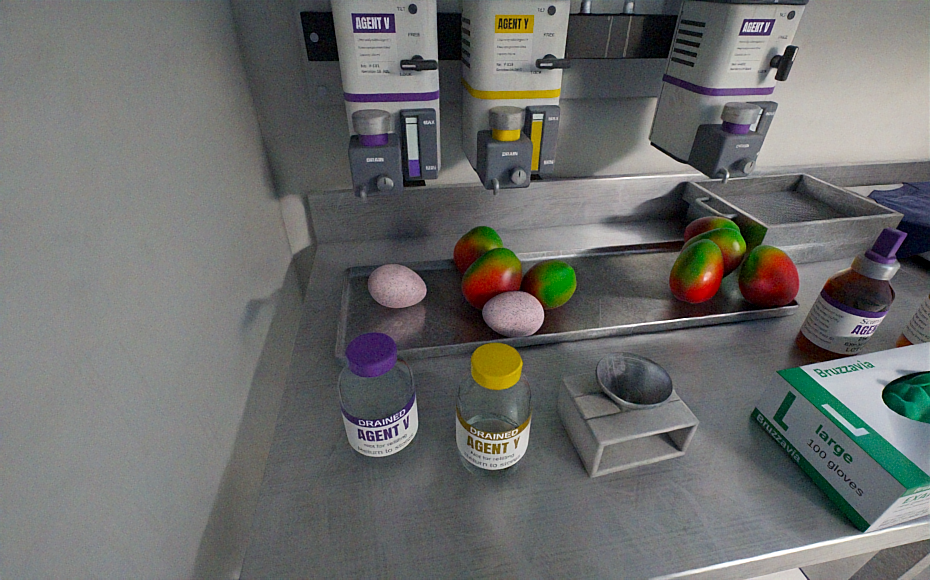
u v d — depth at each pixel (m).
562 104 0.719
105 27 0.309
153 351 0.331
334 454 0.414
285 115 0.653
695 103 0.560
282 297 0.692
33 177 0.236
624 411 0.415
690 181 0.804
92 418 0.263
